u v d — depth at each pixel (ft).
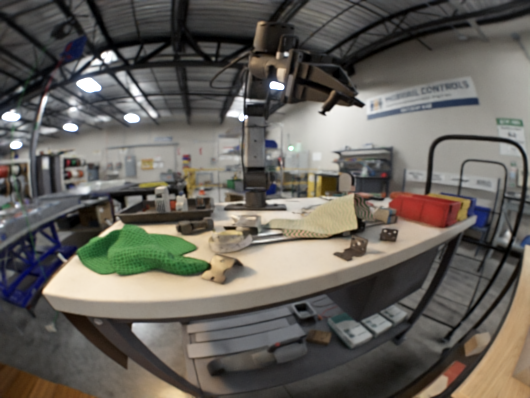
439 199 1.507
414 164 8.759
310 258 0.884
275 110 25.212
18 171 3.913
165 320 0.670
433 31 3.793
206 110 24.059
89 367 0.826
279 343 1.663
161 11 3.581
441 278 1.825
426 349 1.772
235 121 28.624
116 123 19.973
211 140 28.136
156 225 1.329
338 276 0.776
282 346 1.650
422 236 1.101
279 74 0.762
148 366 0.651
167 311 0.532
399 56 7.151
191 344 1.852
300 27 6.825
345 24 5.976
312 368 1.545
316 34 7.519
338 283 0.791
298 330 2.278
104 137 21.577
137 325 2.486
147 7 2.718
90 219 5.841
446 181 6.985
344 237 1.157
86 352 1.172
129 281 0.589
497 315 1.633
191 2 3.487
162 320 0.664
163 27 5.300
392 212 1.387
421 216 1.427
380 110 10.049
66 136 18.352
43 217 2.678
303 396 1.310
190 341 1.937
